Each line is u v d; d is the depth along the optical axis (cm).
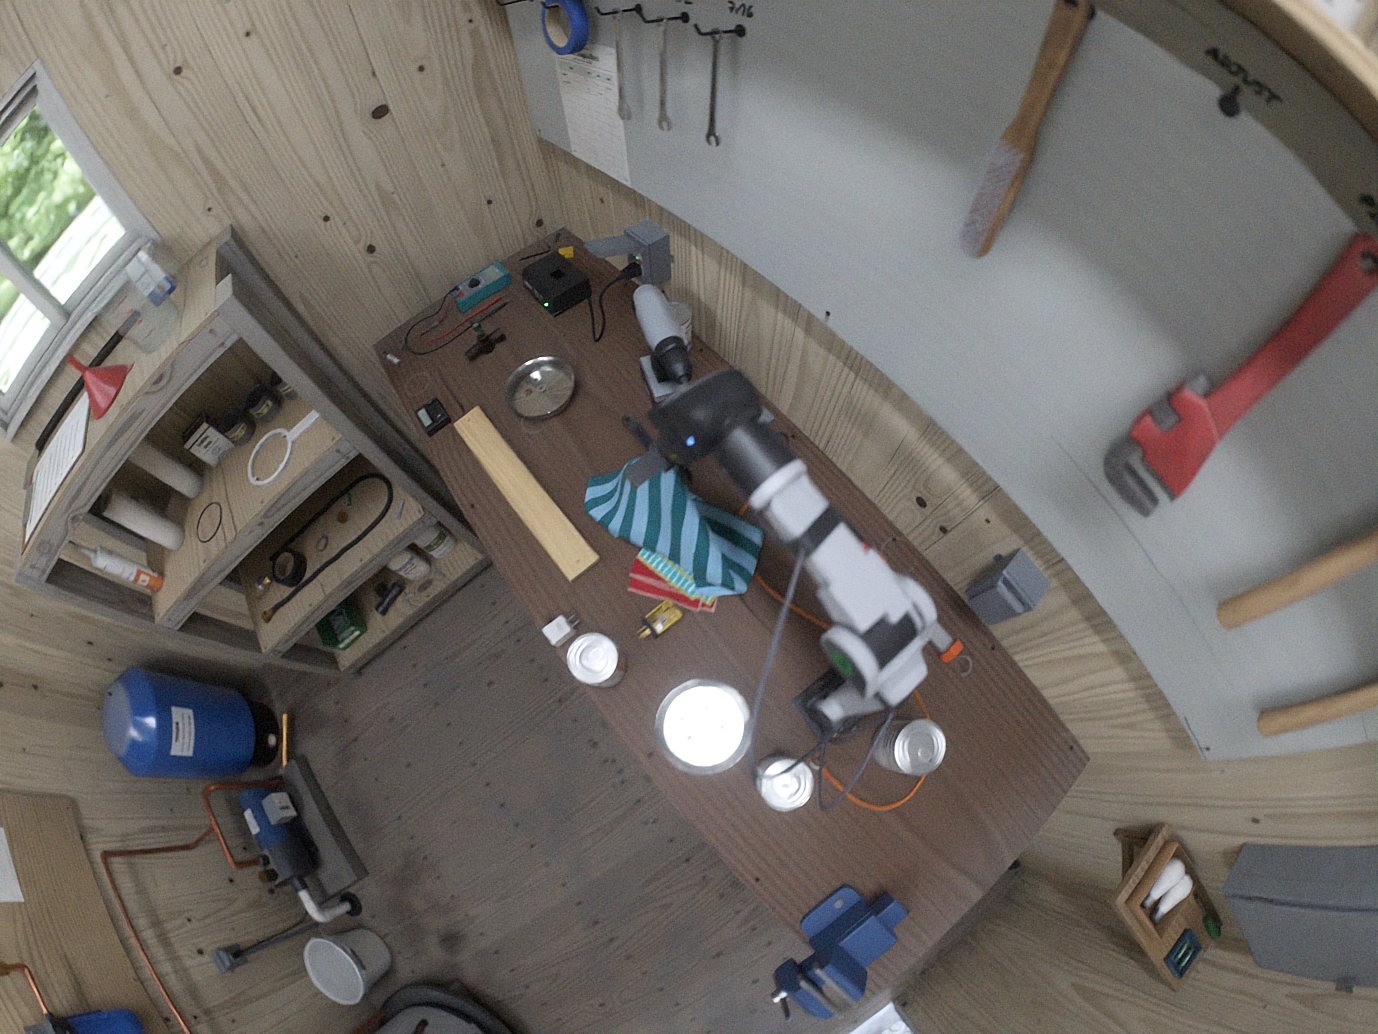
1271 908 22.7
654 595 85.0
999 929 115.6
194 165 47.4
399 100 69.6
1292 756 27.2
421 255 105.4
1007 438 51.2
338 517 127.4
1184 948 41.6
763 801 72.7
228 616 134.5
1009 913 119.2
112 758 84.2
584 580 86.8
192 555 81.2
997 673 78.4
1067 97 21.4
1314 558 20.5
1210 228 18.6
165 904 68.6
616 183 88.2
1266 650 28.2
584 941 132.0
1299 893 18.8
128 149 33.1
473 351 103.5
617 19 44.3
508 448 94.7
